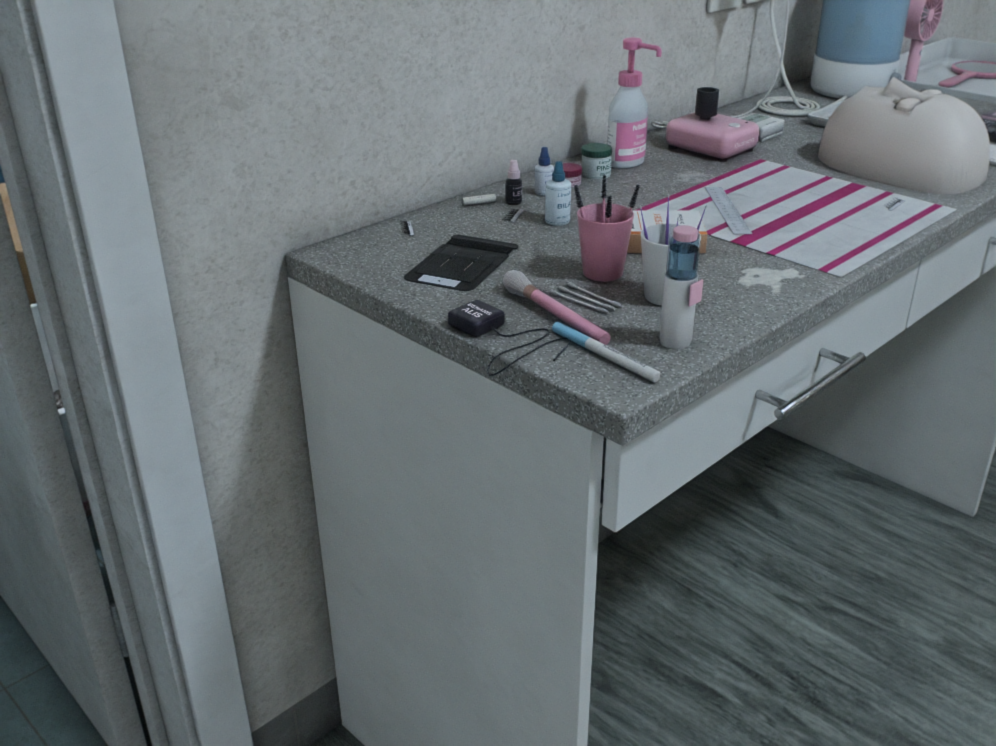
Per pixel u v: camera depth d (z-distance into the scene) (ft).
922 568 6.055
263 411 3.997
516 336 3.195
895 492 6.711
